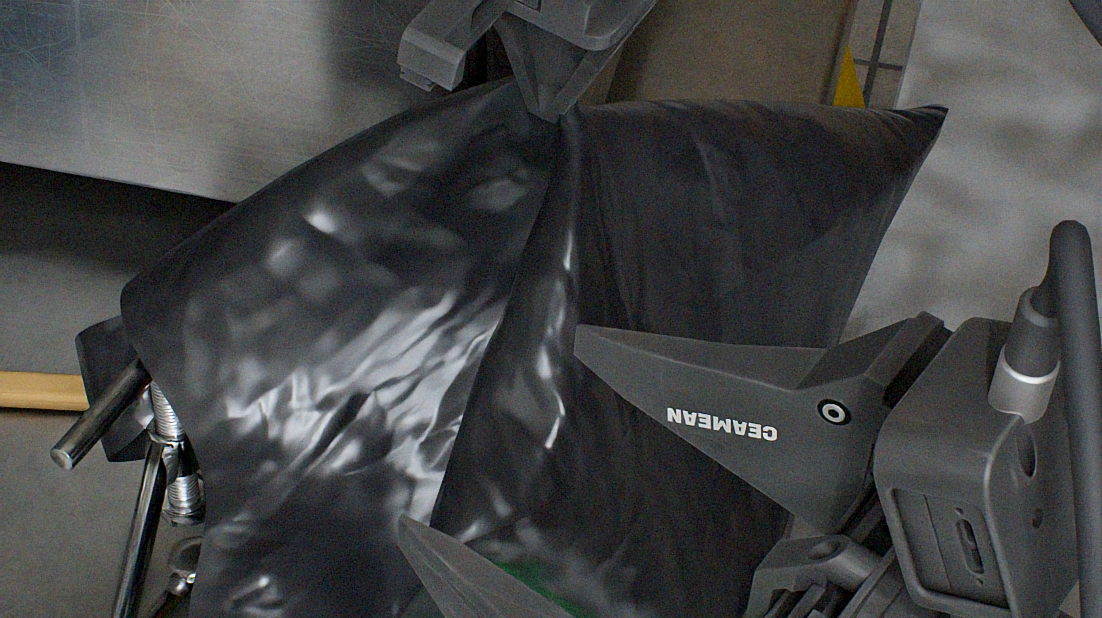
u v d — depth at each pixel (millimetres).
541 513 747
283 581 803
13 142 1020
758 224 848
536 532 748
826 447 602
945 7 1106
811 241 869
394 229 809
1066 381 439
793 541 565
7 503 953
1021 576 487
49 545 940
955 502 483
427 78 662
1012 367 472
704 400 610
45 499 955
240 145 990
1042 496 489
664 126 811
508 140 794
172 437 863
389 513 822
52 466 965
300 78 957
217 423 823
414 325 826
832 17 1143
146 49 965
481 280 828
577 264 757
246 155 994
